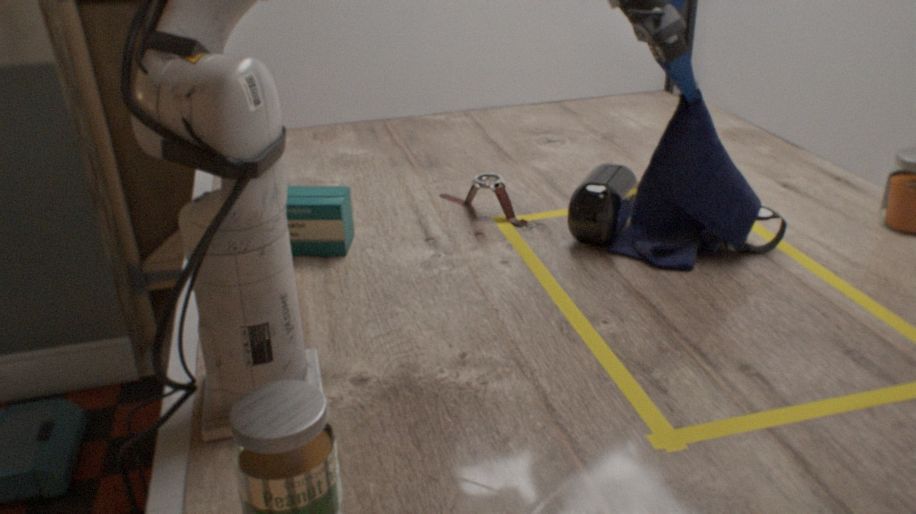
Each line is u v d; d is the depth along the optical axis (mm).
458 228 1144
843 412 746
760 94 1498
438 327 901
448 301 954
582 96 1736
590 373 812
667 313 914
